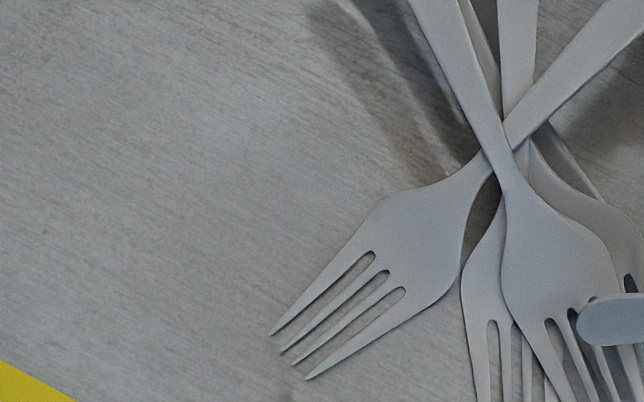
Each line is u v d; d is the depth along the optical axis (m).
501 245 0.383
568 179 0.389
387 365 0.379
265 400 0.375
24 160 0.405
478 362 0.378
